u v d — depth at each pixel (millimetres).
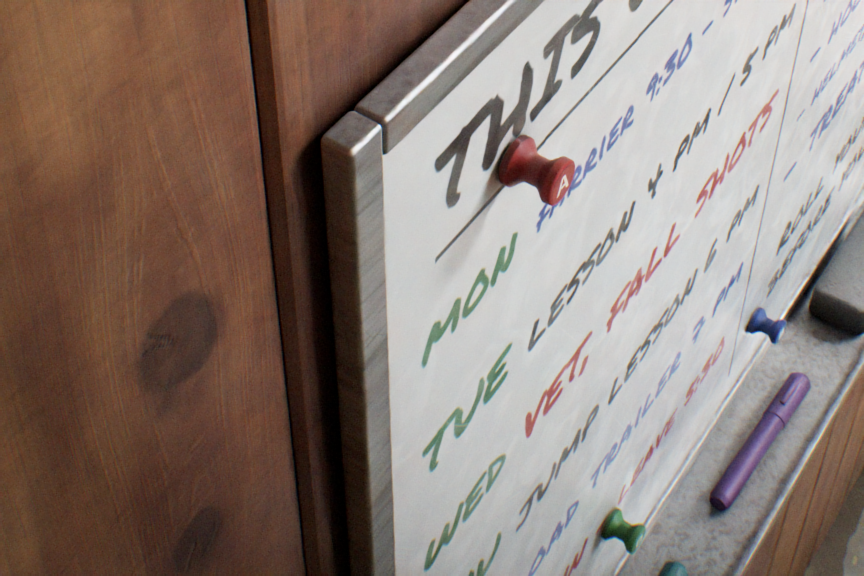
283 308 448
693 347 893
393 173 444
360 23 415
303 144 414
